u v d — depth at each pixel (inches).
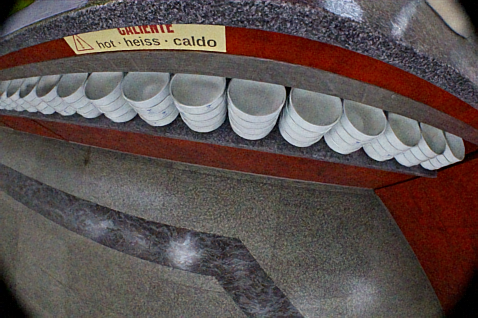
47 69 12.03
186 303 31.03
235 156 29.53
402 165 20.84
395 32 5.86
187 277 32.89
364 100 11.71
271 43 9.16
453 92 6.76
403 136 17.39
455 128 10.86
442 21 7.58
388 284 31.49
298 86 12.04
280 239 35.74
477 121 8.89
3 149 39.93
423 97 9.45
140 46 10.15
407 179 27.81
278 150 21.19
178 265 33.61
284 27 6.94
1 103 19.46
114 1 6.13
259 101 18.28
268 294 32.06
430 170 20.66
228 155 29.58
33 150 40.24
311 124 15.29
